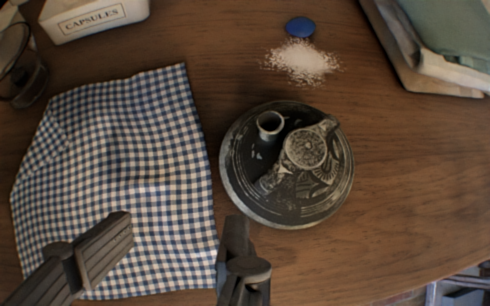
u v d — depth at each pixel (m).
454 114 0.399
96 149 0.312
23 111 0.300
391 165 0.363
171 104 0.332
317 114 0.280
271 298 0.318
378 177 0.357
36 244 0.282
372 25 0.386
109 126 0.317
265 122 0.247
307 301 0.323
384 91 0.379
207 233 0.317
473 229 0.374
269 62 0.358
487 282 0.794
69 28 0.290
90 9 0.272
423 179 0.368
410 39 0.327
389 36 0.370
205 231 0.317
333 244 0.337
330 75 0.369
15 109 0.298
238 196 0.268
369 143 0.362
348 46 0.382
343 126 0.360
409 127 0.377
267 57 0.359
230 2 0.367
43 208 0.290
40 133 0.295
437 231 0.361
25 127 0.299
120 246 0.149
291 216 0.266
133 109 0.324
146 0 0.307
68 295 0.100
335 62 0.374
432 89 0.377
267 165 0.257
